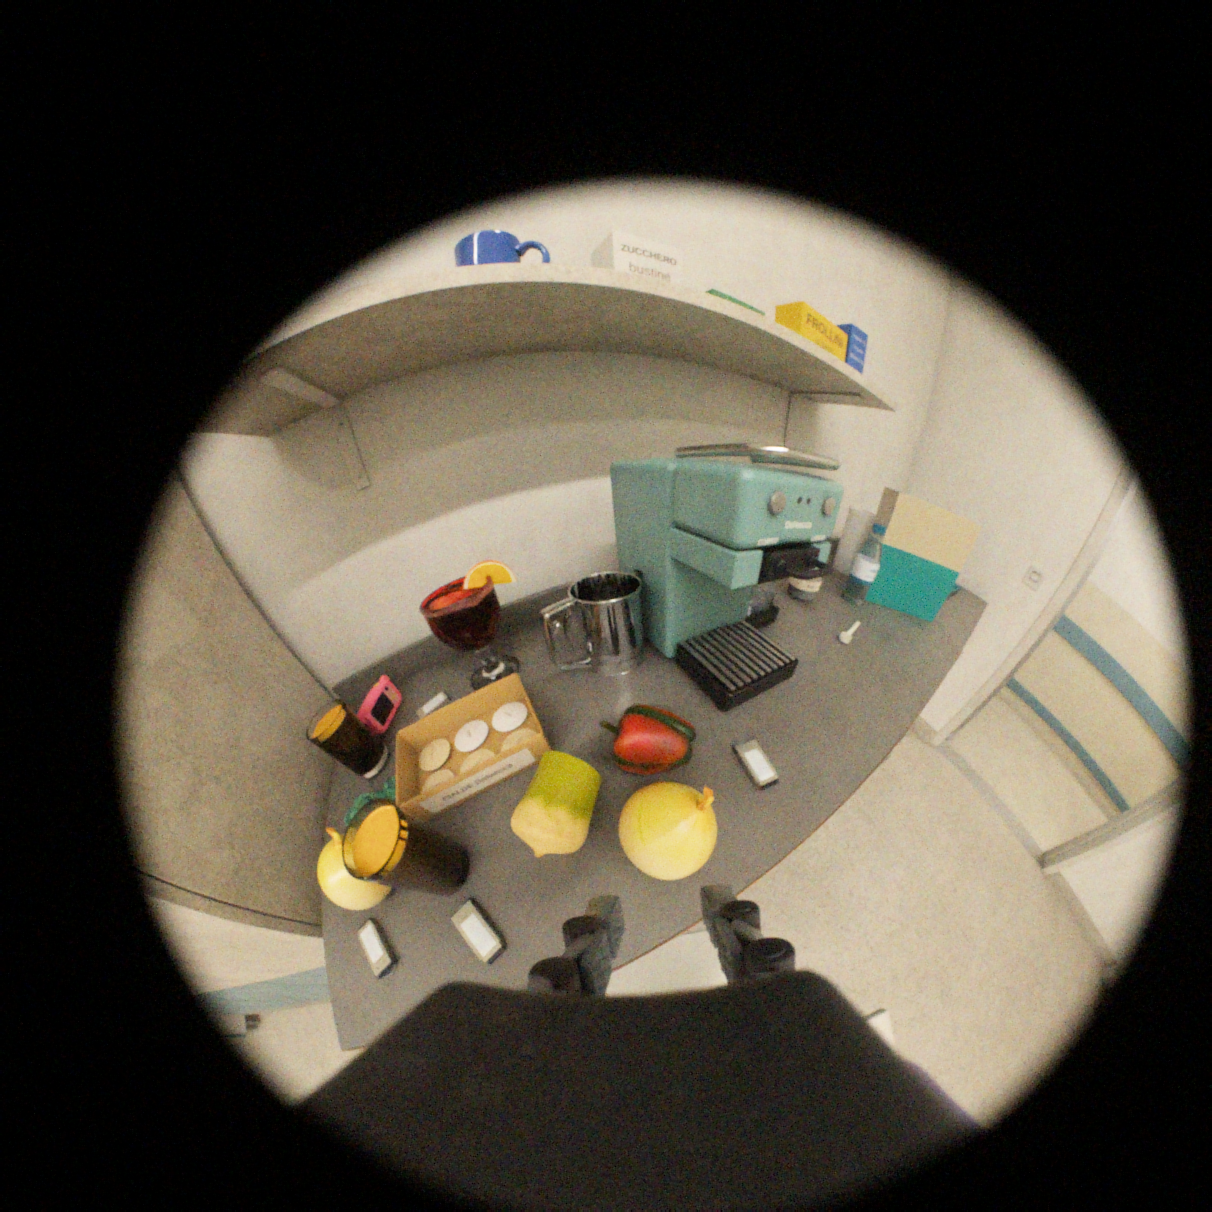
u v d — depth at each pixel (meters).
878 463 0.711
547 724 0.377
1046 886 0.616
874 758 0.324
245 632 0.183
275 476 0.136
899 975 0.635
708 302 0.137
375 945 0.169
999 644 0.808
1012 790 1.043
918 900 0.814
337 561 0.283
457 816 0.287
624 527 0.369
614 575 0.404
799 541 0.248
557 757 0.268
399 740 0.304
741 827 0.280
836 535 0.904
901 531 0.467
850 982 0.668
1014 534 0.554
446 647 0.474
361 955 0.163
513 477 0.370
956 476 0.650
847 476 0.704
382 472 0.246
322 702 0.352
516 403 0.281
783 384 0.380
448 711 0.342
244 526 0.138
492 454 0.325
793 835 0.270
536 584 0.538
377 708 0.353
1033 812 0.912
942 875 0.856
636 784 0.318
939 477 0.720
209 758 0.108
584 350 0.250
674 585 0.346
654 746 0.277
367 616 0.373
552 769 0.258
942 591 0.512
